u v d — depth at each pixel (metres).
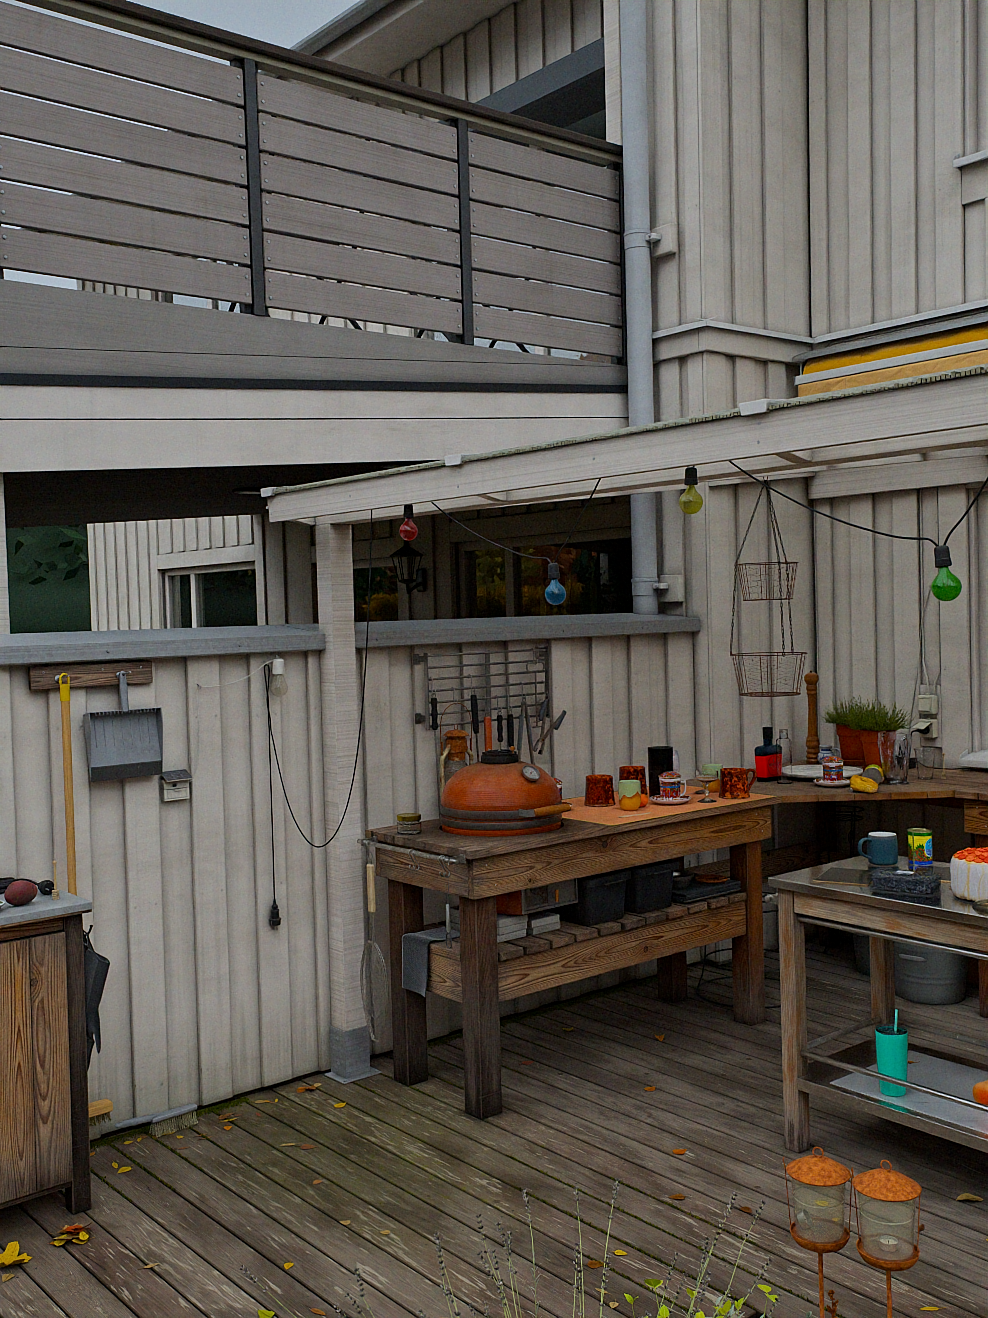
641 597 6.045
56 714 4.112
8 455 4.326
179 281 4.721
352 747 4.700
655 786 5.147
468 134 5.556
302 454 5.035
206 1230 3.594
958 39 5.710
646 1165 3.917
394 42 8.406
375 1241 3.498
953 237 5.759
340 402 5.138
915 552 5.964
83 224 4.496
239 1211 3.698
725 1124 4.206
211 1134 4.247
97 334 4.531
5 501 6.444
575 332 5.961
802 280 6.335
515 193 5.725
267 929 4.598
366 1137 4.182
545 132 5.798
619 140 6.195
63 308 4.455
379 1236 3.525
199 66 4.767
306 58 5.016
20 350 4.361
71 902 3.689
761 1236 3.471
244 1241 3.532
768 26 6.112
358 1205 3.710
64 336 4.458
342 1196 3.770
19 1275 3.392
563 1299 3.184
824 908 3.863
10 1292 3.310
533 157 5.789
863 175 6.093
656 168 6.050
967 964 5.436
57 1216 3.711
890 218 6.018
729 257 5.994
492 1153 4.031
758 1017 5.188
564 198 5.909
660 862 4.929
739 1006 5.201
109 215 4.554
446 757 5.123
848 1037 5.005
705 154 5.849
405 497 3.993
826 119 6.253
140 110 4.625
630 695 5.754
